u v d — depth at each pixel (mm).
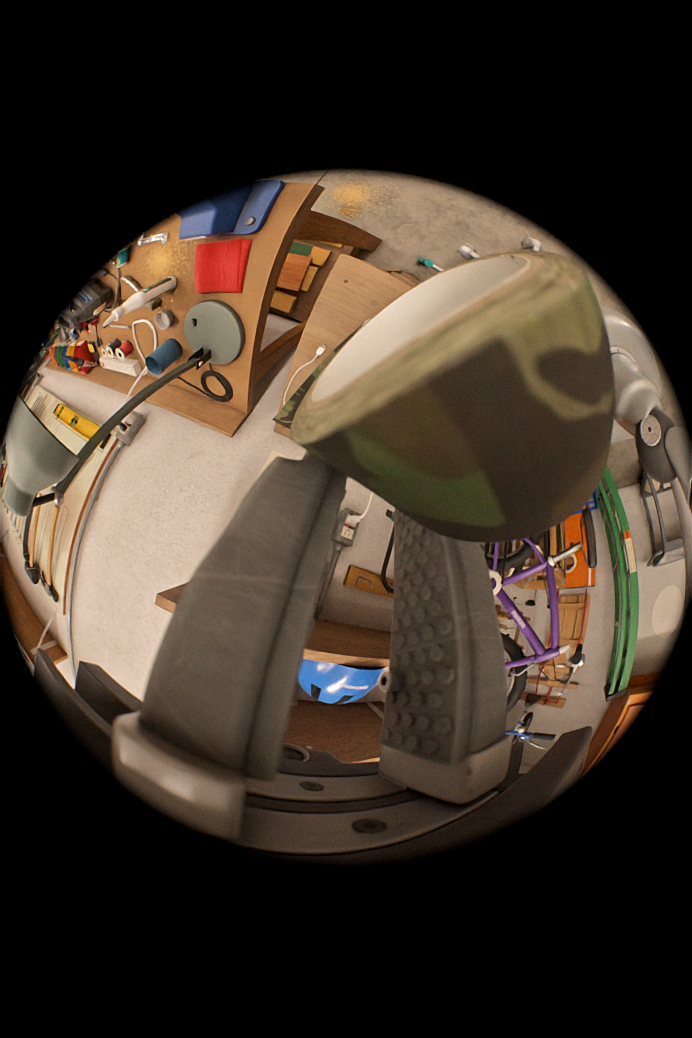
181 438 469
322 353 313
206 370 379
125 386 336
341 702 286
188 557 438
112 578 307
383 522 712
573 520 1131
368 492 709
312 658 262
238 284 160
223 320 226
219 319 222
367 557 661
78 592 215
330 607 578
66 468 66
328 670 275
